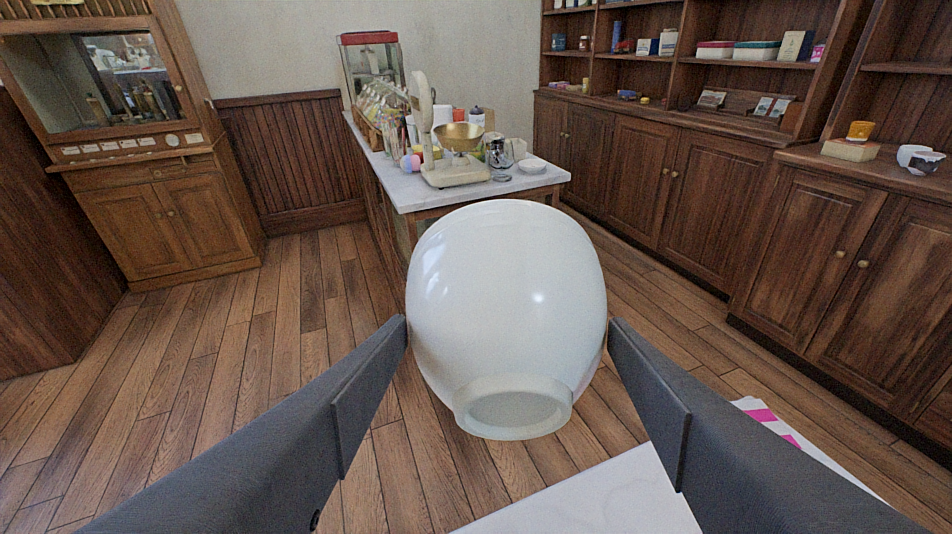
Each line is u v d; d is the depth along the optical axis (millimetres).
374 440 1537
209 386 1824
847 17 1422
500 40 3125
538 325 109
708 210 2065
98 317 2259
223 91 2616
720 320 2042
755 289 1802
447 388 118
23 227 1896
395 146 1584
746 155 1805
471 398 110
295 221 3176
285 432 68
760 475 57
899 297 1317
